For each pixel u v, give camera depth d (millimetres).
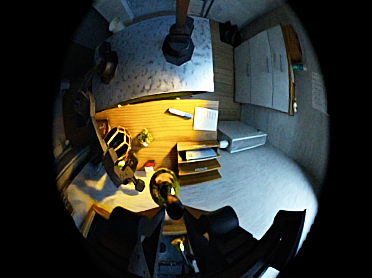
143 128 440
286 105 429
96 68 213
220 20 915
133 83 428
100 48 234
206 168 442
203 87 521
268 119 854
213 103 482
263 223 183
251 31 770
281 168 411
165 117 451
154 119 442
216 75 1223
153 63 427
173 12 818
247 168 519
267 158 574
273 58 460
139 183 322
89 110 152
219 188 413
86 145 910
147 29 349
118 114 386
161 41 398
